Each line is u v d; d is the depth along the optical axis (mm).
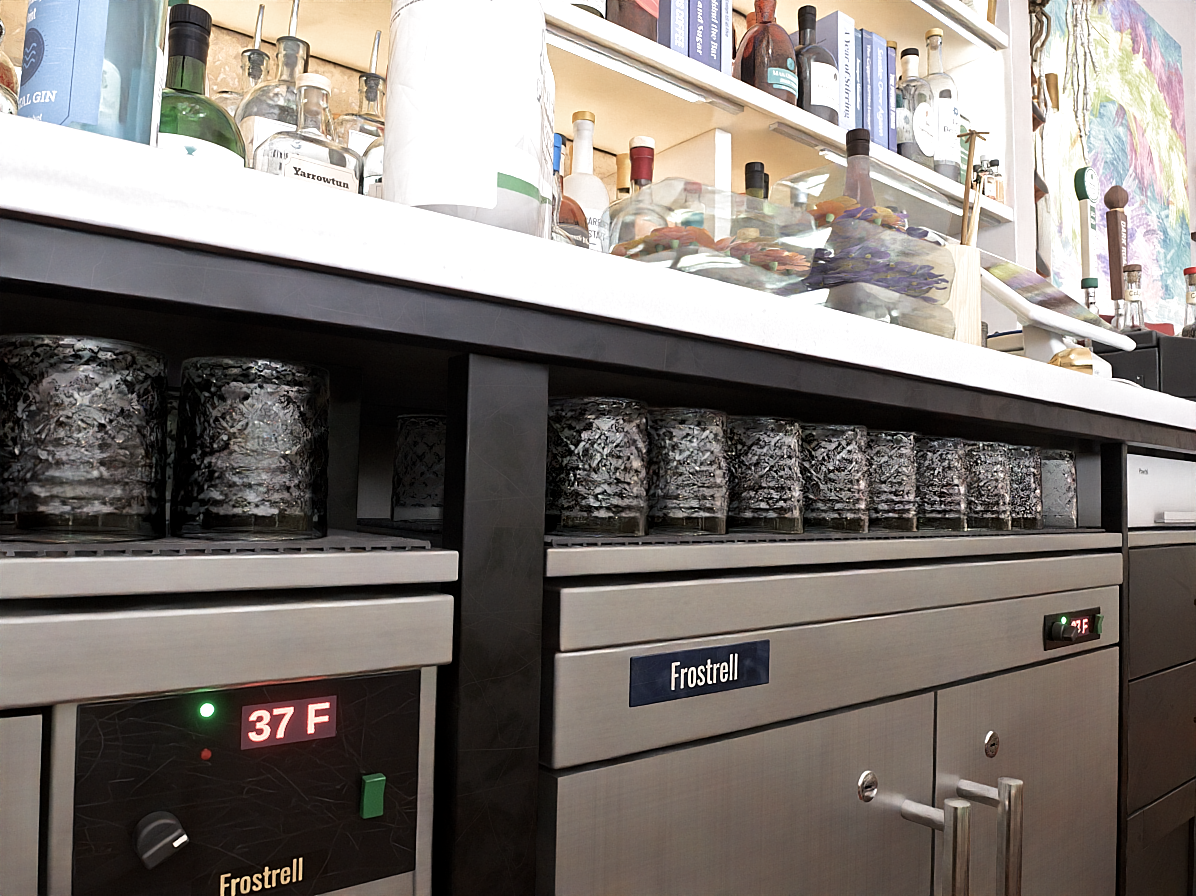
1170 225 2975
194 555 410
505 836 508
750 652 642
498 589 512
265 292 415
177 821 402
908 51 1557
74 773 385
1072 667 980
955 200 1607
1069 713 972
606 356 545
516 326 504
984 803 796
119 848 393
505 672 513
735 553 637
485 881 499
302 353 704
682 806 597
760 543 657
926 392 771
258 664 421
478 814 498
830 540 728
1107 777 1035
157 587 398
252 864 430
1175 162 3039
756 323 616
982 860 845
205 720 419
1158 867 1157
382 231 442
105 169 363
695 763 606
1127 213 2728
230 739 426
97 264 371
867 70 1471
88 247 368
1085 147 1980
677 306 568
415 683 490
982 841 846
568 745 539
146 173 373
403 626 469
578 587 546
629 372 577
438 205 577
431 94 583
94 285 370
